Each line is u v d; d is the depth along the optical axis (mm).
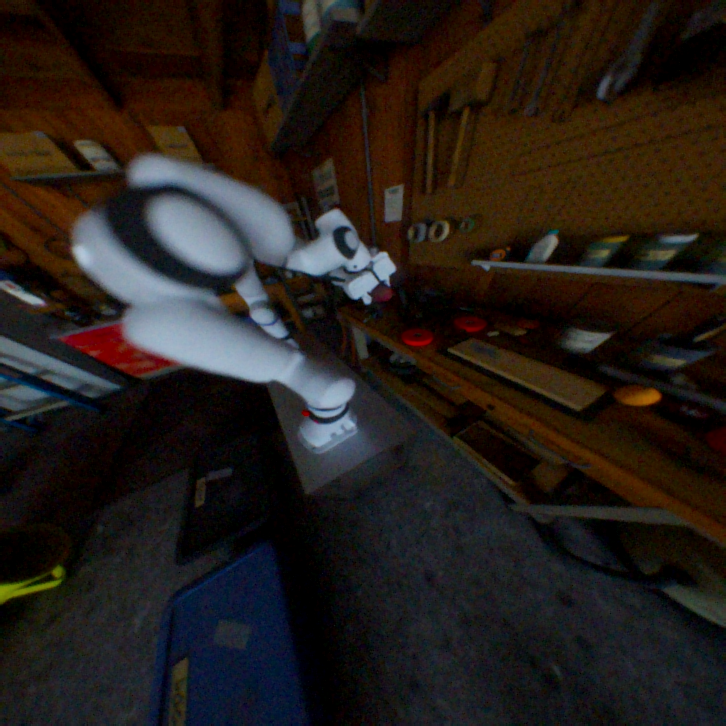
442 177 832
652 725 514
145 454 1444
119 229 134
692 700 532
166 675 548
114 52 1191
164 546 975
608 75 424
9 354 1581
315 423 565
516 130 594
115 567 934
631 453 389
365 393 750
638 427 426
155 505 1142
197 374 2268
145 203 132
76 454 1541
